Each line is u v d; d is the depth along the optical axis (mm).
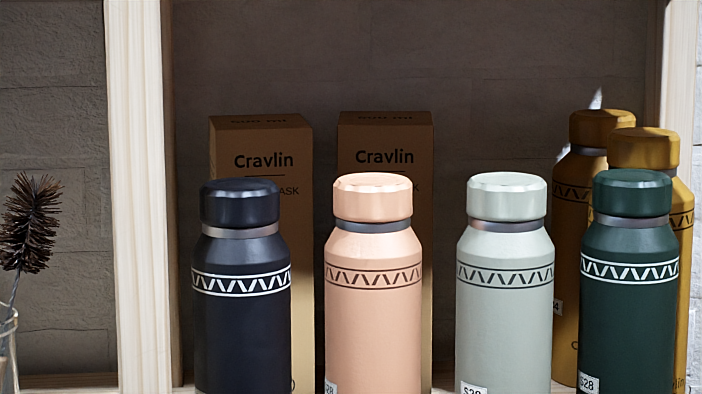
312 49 1179
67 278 1200
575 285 1142
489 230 931
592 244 953
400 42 1185
